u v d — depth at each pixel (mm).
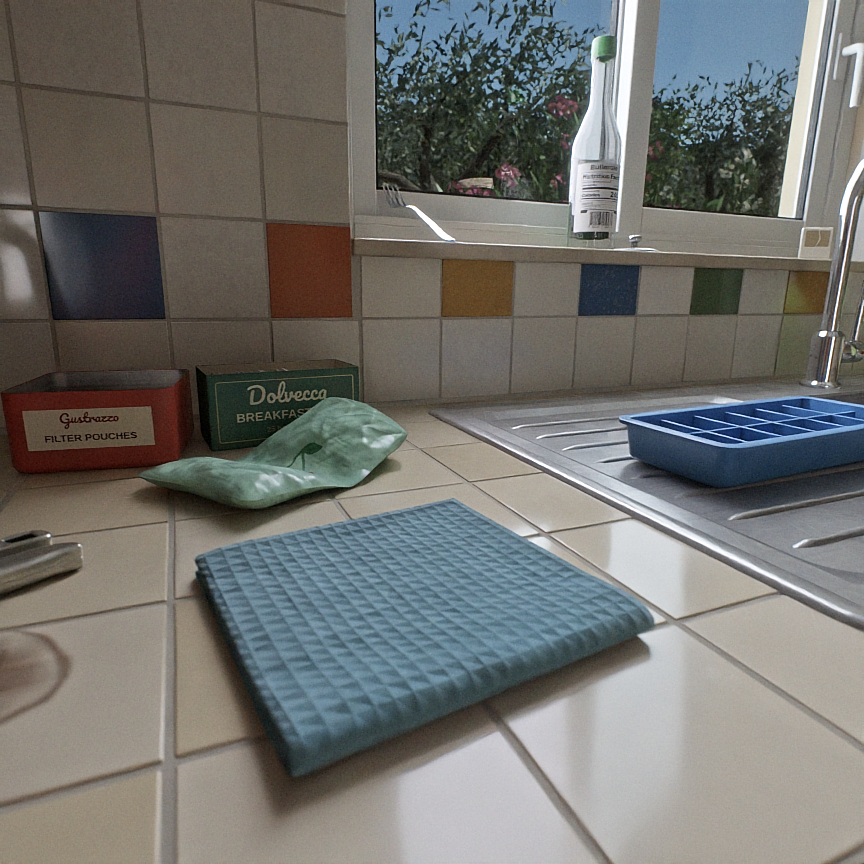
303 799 162
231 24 552
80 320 559
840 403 571
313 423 472
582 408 707
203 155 567
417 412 670
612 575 292
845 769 174
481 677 195
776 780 170
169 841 150
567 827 155
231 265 599
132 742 181
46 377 507
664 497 414
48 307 547
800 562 302
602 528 349
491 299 725
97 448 439
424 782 168
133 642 232
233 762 175
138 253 564
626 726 191
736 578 290
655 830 154
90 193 538
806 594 269
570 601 241
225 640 231
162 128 549
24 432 424
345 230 636
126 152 542
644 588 279
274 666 204
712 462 422
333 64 594
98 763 173
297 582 260
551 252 736
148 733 185
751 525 366
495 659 203
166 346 592
